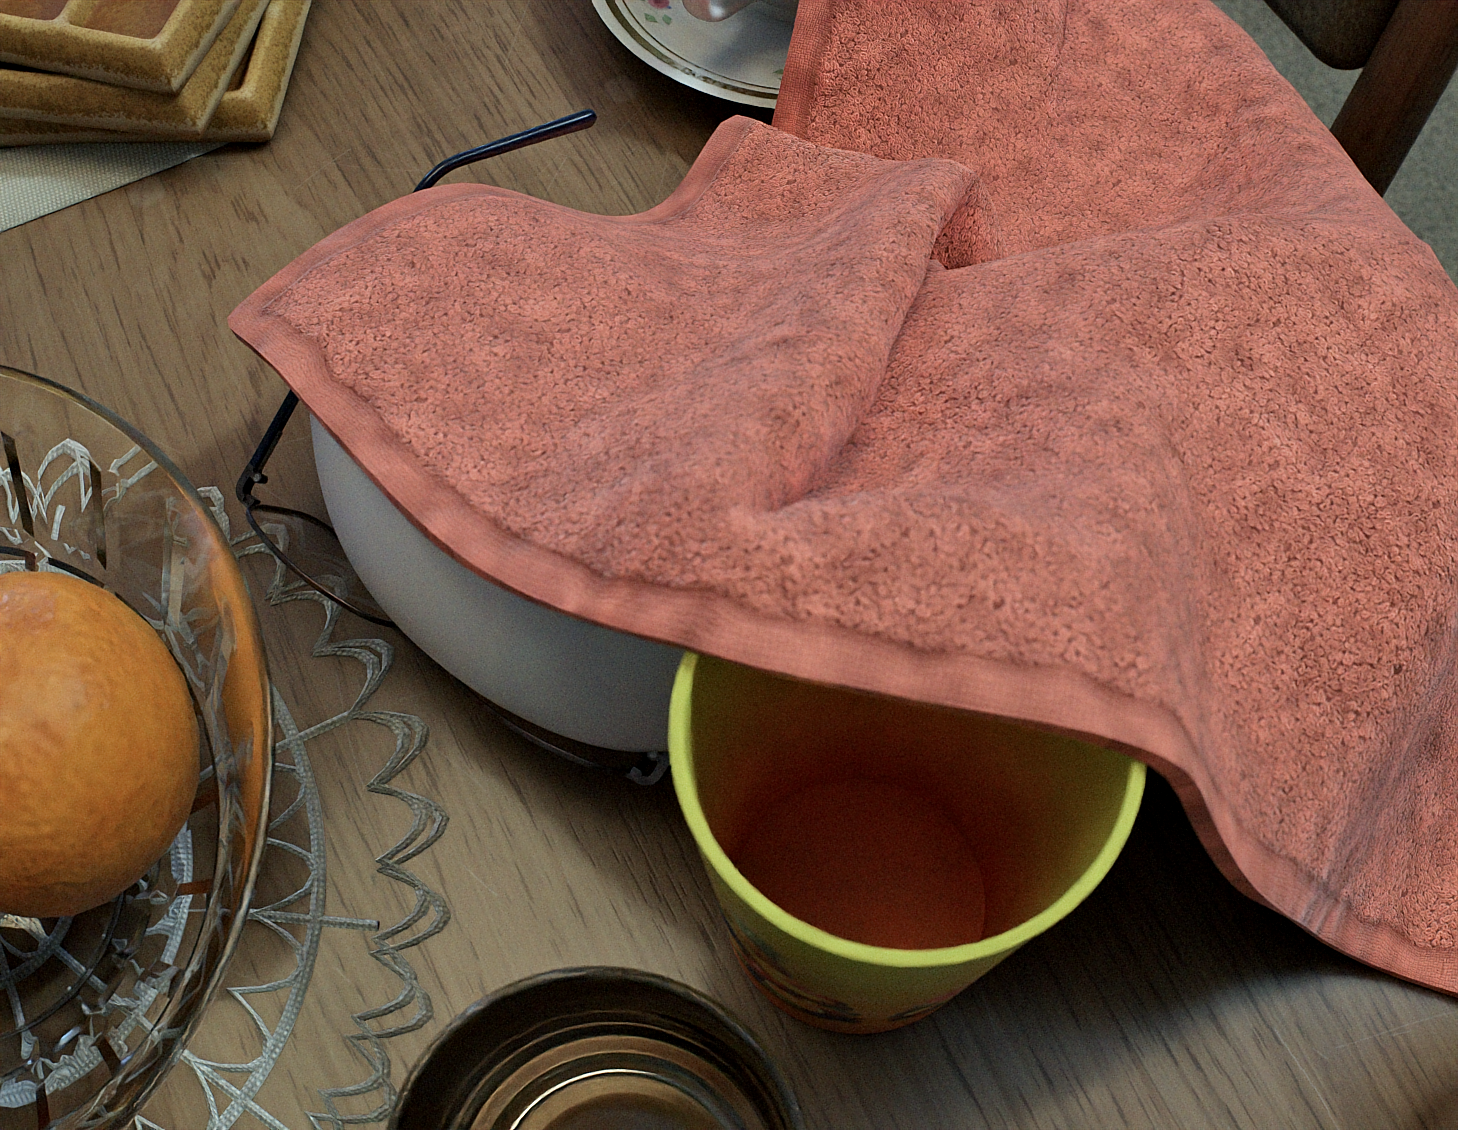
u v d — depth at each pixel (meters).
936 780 0.373
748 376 0.326
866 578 0.269
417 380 0.341
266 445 0.399
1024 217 0.452
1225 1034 0.360
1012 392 0.334
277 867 0.382
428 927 0.375
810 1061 0.360
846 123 0.448
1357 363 0.339
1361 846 0.344
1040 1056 0.359
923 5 0.442
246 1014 0.365
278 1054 0.360
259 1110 0.354
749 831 0.378
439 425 0.332
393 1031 0.362
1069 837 0.297
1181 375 0.338
